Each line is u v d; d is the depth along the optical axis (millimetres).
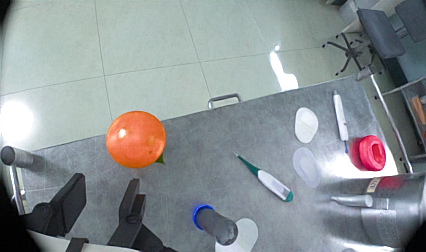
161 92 1230
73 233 238
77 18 1198
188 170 318
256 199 338
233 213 318
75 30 1170
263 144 377
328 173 405
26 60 1015
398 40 1541
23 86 971
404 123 2005
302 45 1802
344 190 405
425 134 1617
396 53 1457
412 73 1984
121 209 127
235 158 350
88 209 255
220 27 1552
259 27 1693
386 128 1856
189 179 314
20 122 915
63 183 254
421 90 1804
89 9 1245
